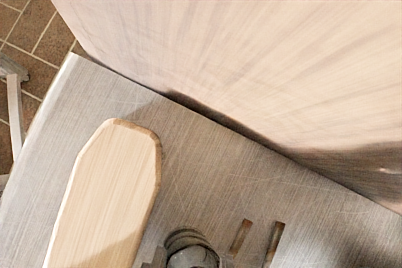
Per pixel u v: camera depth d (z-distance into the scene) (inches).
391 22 2.54
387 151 5.86
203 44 5.28
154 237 10.89
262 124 8.84
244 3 3.50
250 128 10.12
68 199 8.81
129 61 8.82
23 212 10.35
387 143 5.46
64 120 10.75
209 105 9.65
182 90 9.36
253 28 3.98
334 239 11.71
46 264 8.62
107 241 8.88
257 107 7.45
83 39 9.03
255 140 11.76
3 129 43.44
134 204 9.05
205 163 11.27
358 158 7.41
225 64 5.72
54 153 10.64
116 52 8.47
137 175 9.11
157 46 6.46
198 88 8.29
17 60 44.29
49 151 10.62
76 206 8.83
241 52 4.89
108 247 8.87
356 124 5.39
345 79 4.06
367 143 6.04
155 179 9.18
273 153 11.60
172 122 11.22
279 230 11.10
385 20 2.56
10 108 38.62
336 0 2.68
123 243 8.93
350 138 6.29
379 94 3.93
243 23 3.98
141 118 11.10
